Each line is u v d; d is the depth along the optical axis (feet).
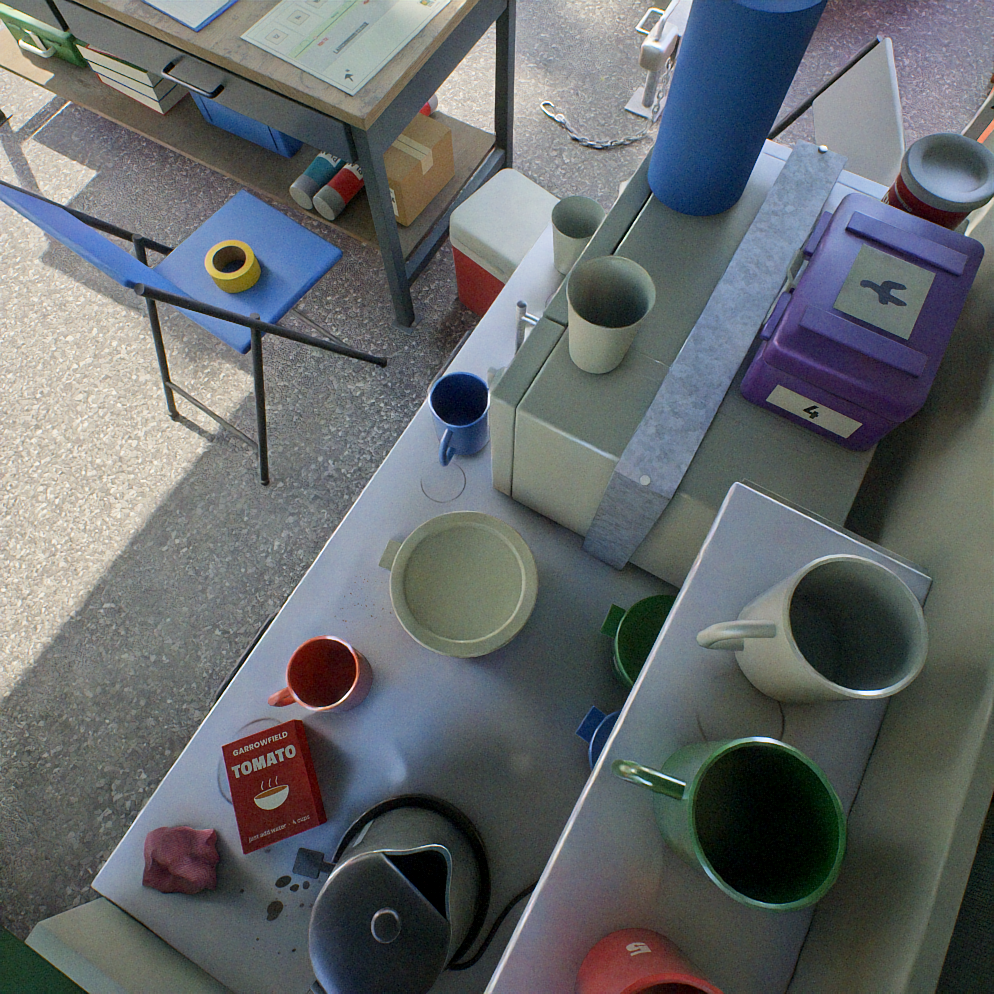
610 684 2.701
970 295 2.391
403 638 2.767
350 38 4.471
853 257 1.964
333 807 2.545
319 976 1.752
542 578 2.854
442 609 2.571
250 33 4.489
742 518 1.634
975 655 1.282
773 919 1.338
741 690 1.493
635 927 1.334
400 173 5.788
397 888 1.816
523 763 2.596
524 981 1.303
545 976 1.305
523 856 2.486
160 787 2.570
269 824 2.420
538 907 1.346
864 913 1.202
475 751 2.614
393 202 6.032
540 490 2.654
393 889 1.813
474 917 2.275
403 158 5.848
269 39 4.469
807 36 1.851
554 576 2.857
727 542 1.613
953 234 1.993
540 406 2.148
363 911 1.789
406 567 2.614
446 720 2.654
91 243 3.873
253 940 2.394
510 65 5.850
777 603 1.278
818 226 2.081
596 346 2.006
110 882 2.459
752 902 1.075
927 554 1.683
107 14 4.686
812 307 1.892
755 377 2.032
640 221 2.410
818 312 1.886
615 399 2.157
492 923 2.411
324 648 2.615
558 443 2.195
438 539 2.669
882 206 2.031
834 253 1.970
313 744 2.624
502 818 2.531
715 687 1.495
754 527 1.626
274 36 4.479
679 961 1.117
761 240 2.362
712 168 2.215
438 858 1.917
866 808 1.366
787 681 1.310
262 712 2.666
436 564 2.633
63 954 2.073
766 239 2.364
